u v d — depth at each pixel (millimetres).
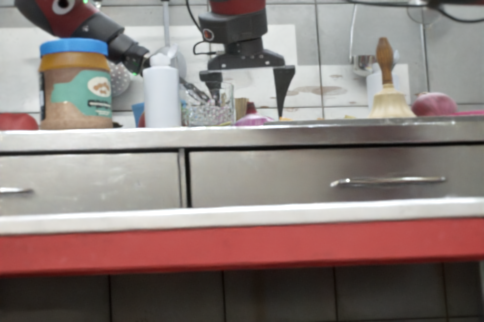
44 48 1727
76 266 967
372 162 1727
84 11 2029
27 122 1914
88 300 2258
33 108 2302
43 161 1680
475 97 2393
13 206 1667
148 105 1761
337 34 2384
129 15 2348
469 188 1735
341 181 1684
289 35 2374
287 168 1713
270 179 1708
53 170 1680
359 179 1683
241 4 1886
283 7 2381
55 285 2256
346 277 2313
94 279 2265
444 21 2410
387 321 2308
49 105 1707
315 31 2381
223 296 2284
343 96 2366
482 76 2401
